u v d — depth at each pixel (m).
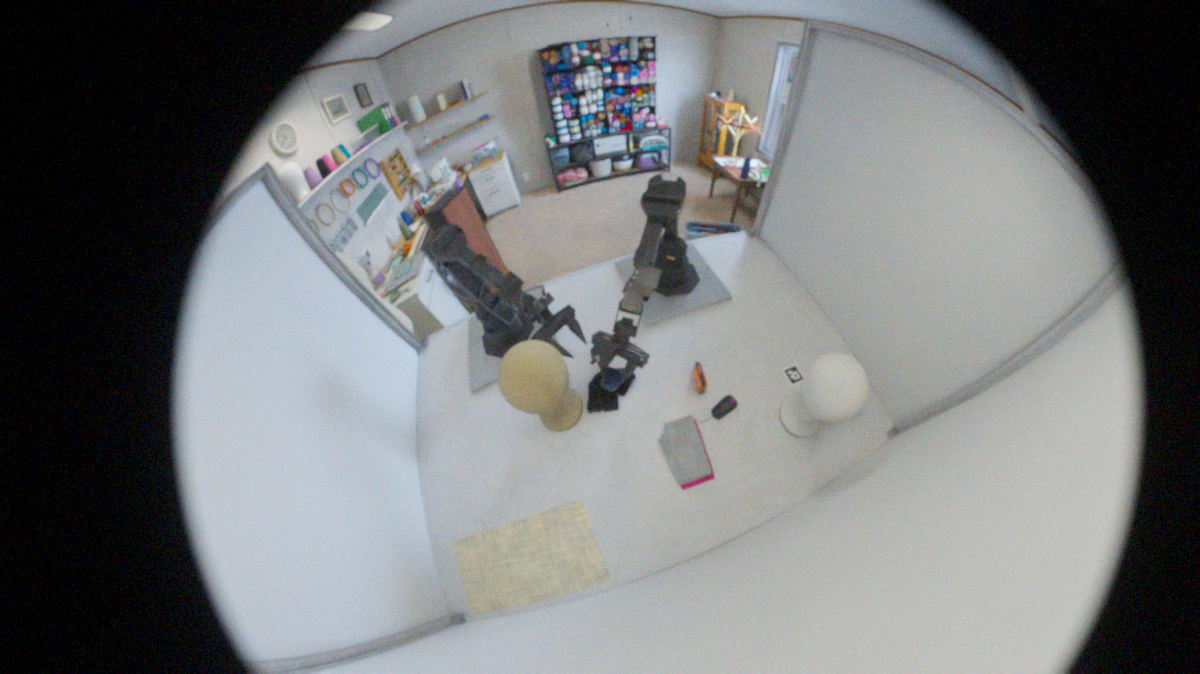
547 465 0.748
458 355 0.891
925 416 0.626
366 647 0.223
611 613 0.423
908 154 0.343
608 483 0.732
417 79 0.810
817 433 0.783
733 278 1.016
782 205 0.901
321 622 0.159
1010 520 0.088
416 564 0.541
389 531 0.495
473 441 0.770
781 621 0.200
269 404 0.197
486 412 0.806
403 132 1.239
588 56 1.376
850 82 0.321
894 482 0.377
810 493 0.716
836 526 0.368
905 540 0.197
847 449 0.762
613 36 1.283
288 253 0.213
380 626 0.307
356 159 0.741
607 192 2.745
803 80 0.436
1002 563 0.069
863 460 0.735
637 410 0.810
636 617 0.366
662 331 0.914
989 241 0.265
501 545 0.656
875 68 0.222
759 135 2.073
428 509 0.681
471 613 0.571
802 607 0.205
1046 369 0.161
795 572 0.294
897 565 0.170
